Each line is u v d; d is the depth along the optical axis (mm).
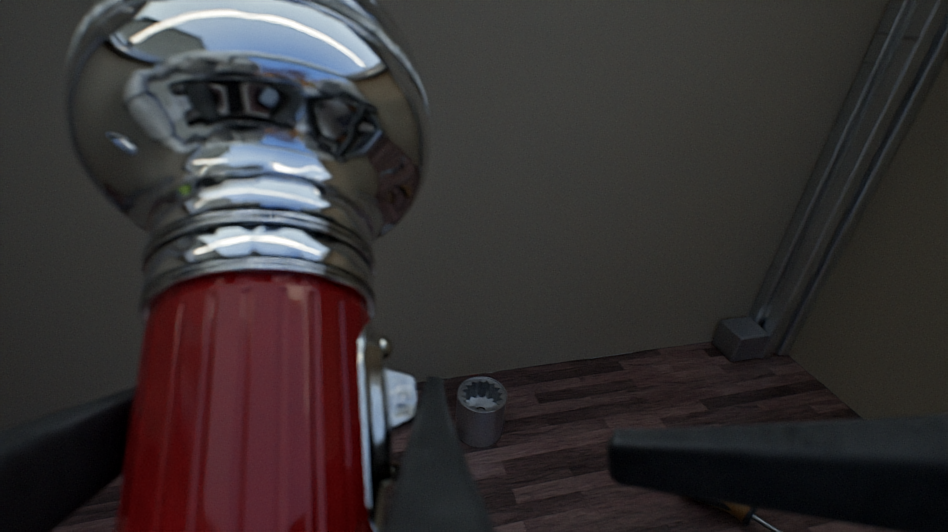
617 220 454
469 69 348
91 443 77
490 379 448
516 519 382
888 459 65
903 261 445
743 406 500
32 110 296
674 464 77
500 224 424
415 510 51
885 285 462
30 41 279
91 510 368
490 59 348
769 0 377
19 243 334
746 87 413
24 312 361
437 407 85
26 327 367
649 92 393
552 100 376
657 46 374
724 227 493
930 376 432
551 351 526
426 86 347
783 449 70
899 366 456
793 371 551
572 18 347
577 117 388
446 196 397
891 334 461
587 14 348
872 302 475
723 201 474
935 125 412
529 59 355
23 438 67
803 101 435
